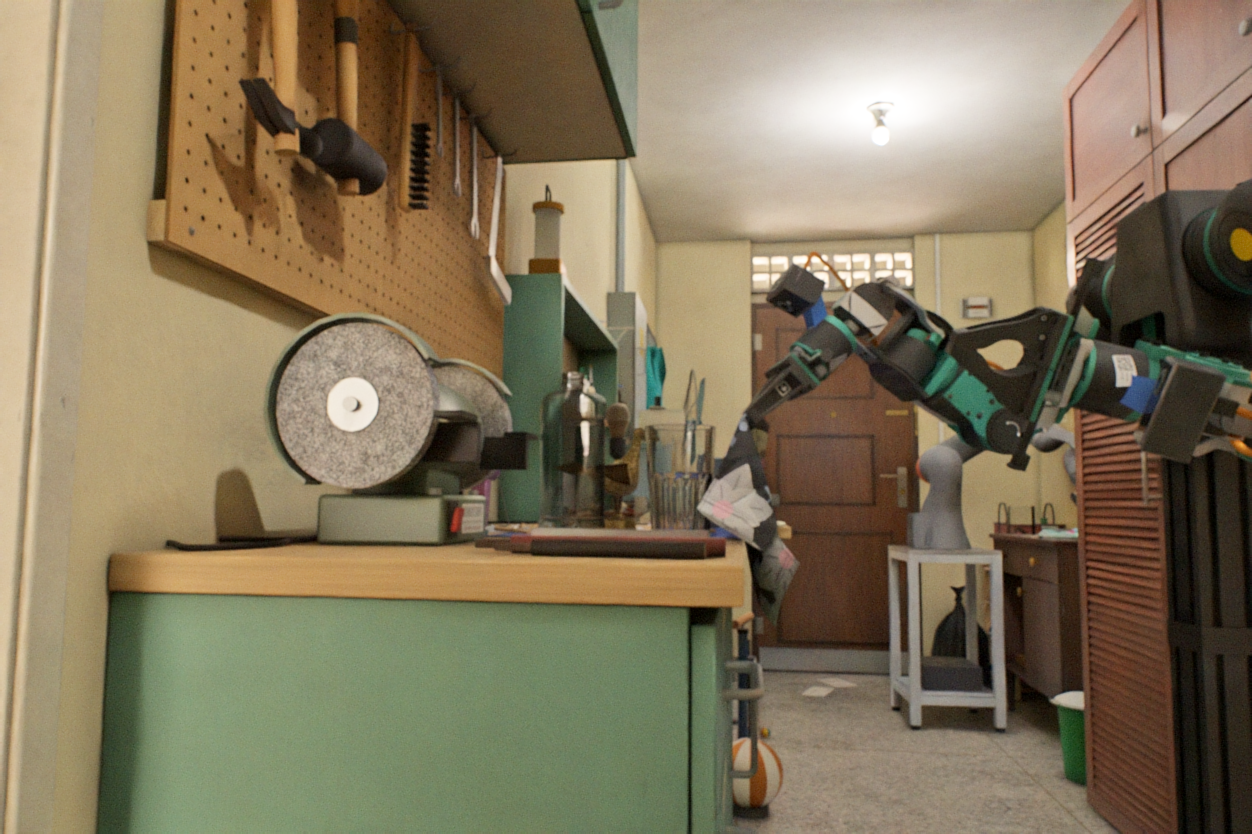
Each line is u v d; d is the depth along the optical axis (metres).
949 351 0.716
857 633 4.913
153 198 0.766
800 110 3.476
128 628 0.705
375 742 0.669
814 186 4.304
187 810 0.685
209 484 0.846
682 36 2.934
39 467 0.626
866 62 3.094
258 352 0.932
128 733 0.697
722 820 0.818
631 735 0.643
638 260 4.384
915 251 5.049
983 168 4.054
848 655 4.909
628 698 0.645
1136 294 0.941
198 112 0.793
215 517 0.855
